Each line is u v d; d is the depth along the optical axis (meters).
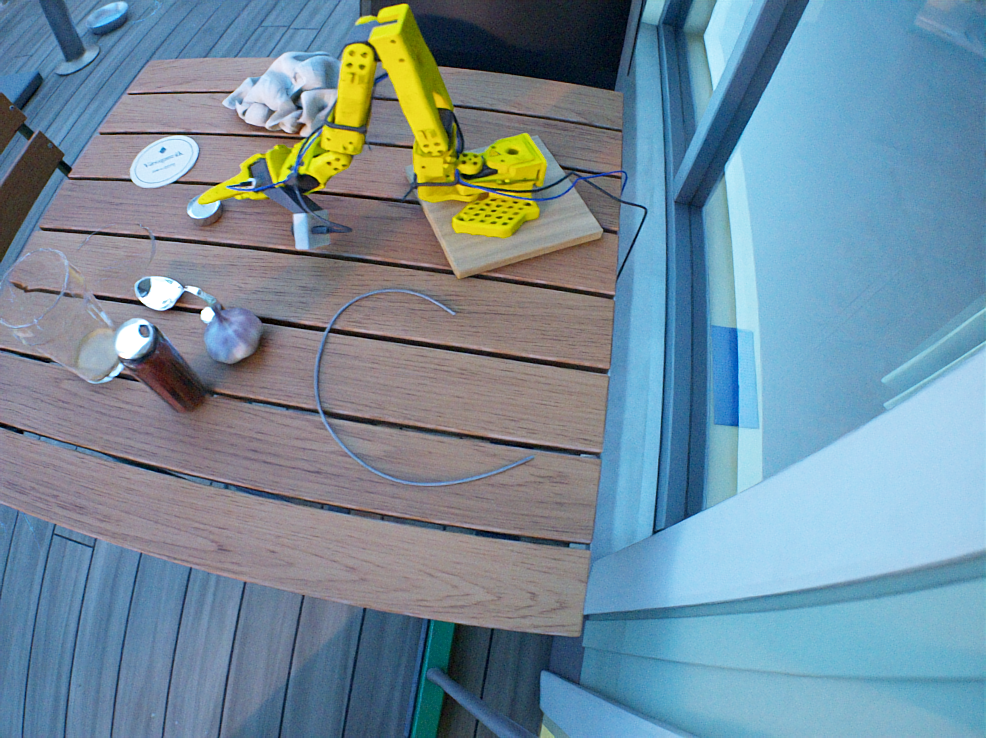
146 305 0.607
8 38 1.962
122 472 0.517
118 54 1.855
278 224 0.644
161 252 0.621
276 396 0.562
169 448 0.532
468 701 0.691
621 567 0.748
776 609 0.354
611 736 0.585
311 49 1.856
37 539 1.133
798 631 0.316
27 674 0.991
